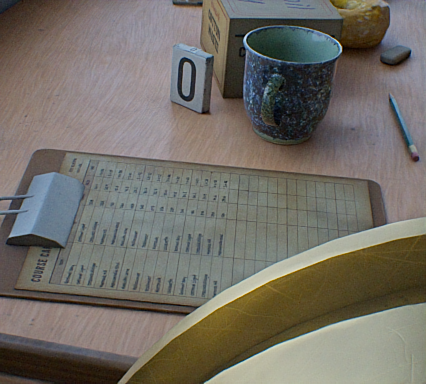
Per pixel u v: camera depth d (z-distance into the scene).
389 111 1.113
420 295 0.284
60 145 0.992
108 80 1.127
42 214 0.856
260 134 1.031
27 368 0.699
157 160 0.975
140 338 0.750
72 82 1.116
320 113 1.011
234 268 0.828
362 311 0.288
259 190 0.938
